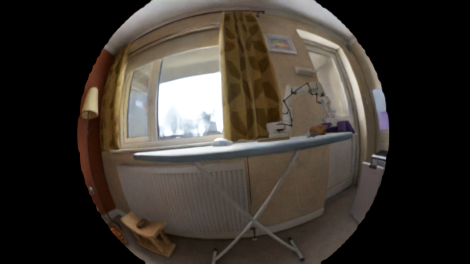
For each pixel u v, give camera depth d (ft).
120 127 3.618
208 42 3.455
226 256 2.203
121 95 3.640
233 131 2.956
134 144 3.610
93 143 2.590
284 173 2.039
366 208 1.048
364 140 3.404
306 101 3.236
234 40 3.090
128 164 3.133
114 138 2.862
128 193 2.784
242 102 3.065
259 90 2.907
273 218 3.134
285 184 3.167
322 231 2.202
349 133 1.379
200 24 3.289
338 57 3.912
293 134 3.206
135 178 2.803
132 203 2.787
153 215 2.783
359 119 3.707
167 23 2.943
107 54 2.311
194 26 3.285
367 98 3.304
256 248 2.449
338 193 3.928
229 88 2.932
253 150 1.352
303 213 3.142
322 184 3.174
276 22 3.324
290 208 3.147
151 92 3.665
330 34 3.383
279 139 1.856
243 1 2.761
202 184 2.841
